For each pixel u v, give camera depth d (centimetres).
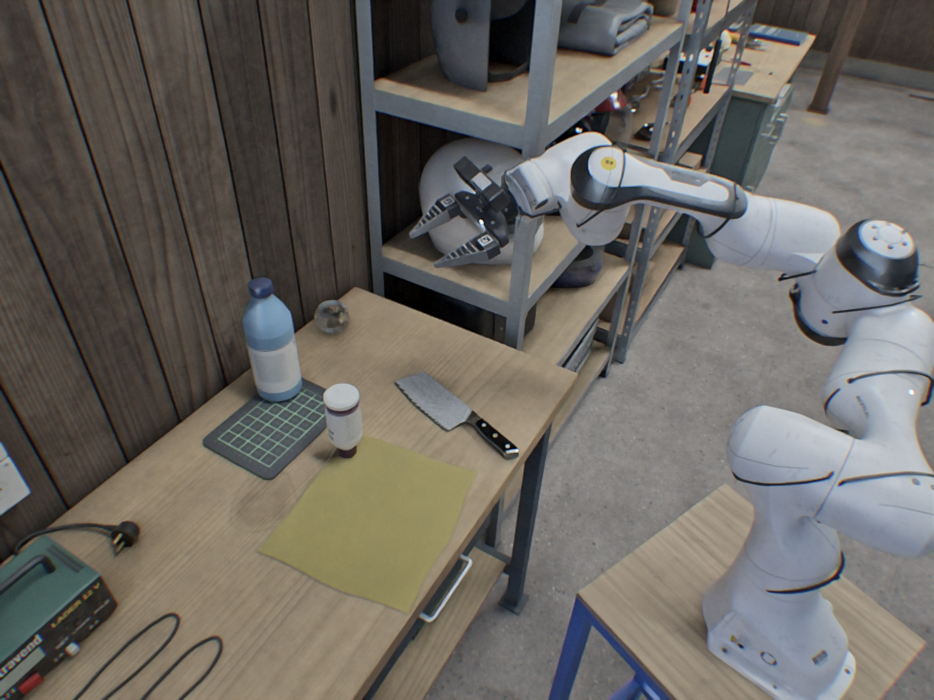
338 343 149.7
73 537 109.2
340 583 104.7
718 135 298.9
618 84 158.3
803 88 574.7
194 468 121.2
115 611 99.8
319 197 144.5
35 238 93.1
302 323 155.2
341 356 146.3
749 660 96.9
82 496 116.3
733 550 112.3
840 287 94.2
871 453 77.7
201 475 120.0
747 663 96.6
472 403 136.6
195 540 109.7
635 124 247.9
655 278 314.1
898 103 555.5
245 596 102.5
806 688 91.7
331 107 137.6
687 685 94.8
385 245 170.7
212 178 117.2
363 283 171.9
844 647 93.2
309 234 145.9
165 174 108.3
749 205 98.8
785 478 79.7
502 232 102.1
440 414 133.2
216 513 113.9
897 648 99.9
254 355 126.6
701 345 297.7
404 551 109.6
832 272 94.7
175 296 119.1
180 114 106.9
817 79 595.5
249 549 108.8
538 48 117.6
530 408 136.1
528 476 161.7
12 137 85.8
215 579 104.5
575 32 163.7
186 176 112.2
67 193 94.9
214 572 105.4
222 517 113.4
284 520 113.2
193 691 91.5
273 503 116.0
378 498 117.5
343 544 110.1
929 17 554.6
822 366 289.5
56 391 104.6
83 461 113.9
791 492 80.0
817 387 278.9
